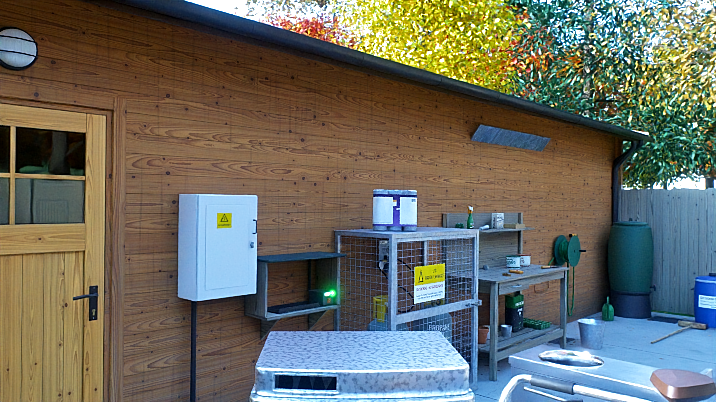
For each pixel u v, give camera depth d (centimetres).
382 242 456.5
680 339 644.6
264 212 376.5
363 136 445.5
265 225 377.2
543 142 655.4
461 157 545.7
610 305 744.9
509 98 524.7
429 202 509.0
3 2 266.2
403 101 481.2
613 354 576.6
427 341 223.4
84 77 292.7
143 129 315.7
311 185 406.5
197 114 340.0
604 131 724.9
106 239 301.1
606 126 699.7
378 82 457.9
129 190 310.3
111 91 302.8
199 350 342.2
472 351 461.2
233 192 358.8
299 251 398.8
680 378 175.4
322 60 369.8
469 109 555.5
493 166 588.9
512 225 585.3
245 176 365.3
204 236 319.6
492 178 587.7
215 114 348.9
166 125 325.6
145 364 317.7
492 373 485.3
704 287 714.7
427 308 417.7
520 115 630.1
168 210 326.9
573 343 620.3
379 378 184.0
